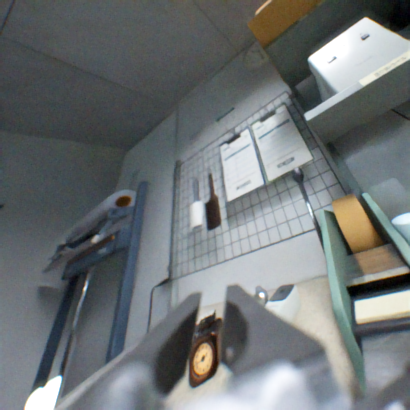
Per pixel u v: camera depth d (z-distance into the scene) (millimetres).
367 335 133
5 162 1041
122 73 1050
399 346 115
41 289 922
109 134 1439
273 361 54
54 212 1100
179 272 720
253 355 57
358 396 170
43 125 1152
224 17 990
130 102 1247
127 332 748
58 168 1222
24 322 839
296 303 346
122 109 1274
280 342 61
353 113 387
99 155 1477
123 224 1144
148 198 1098
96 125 1311
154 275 795
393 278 179
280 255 528
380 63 299
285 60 564
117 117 1319
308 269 474
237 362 72
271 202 614
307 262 482
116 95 1160
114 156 1574
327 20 491
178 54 1076
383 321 135
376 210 227
